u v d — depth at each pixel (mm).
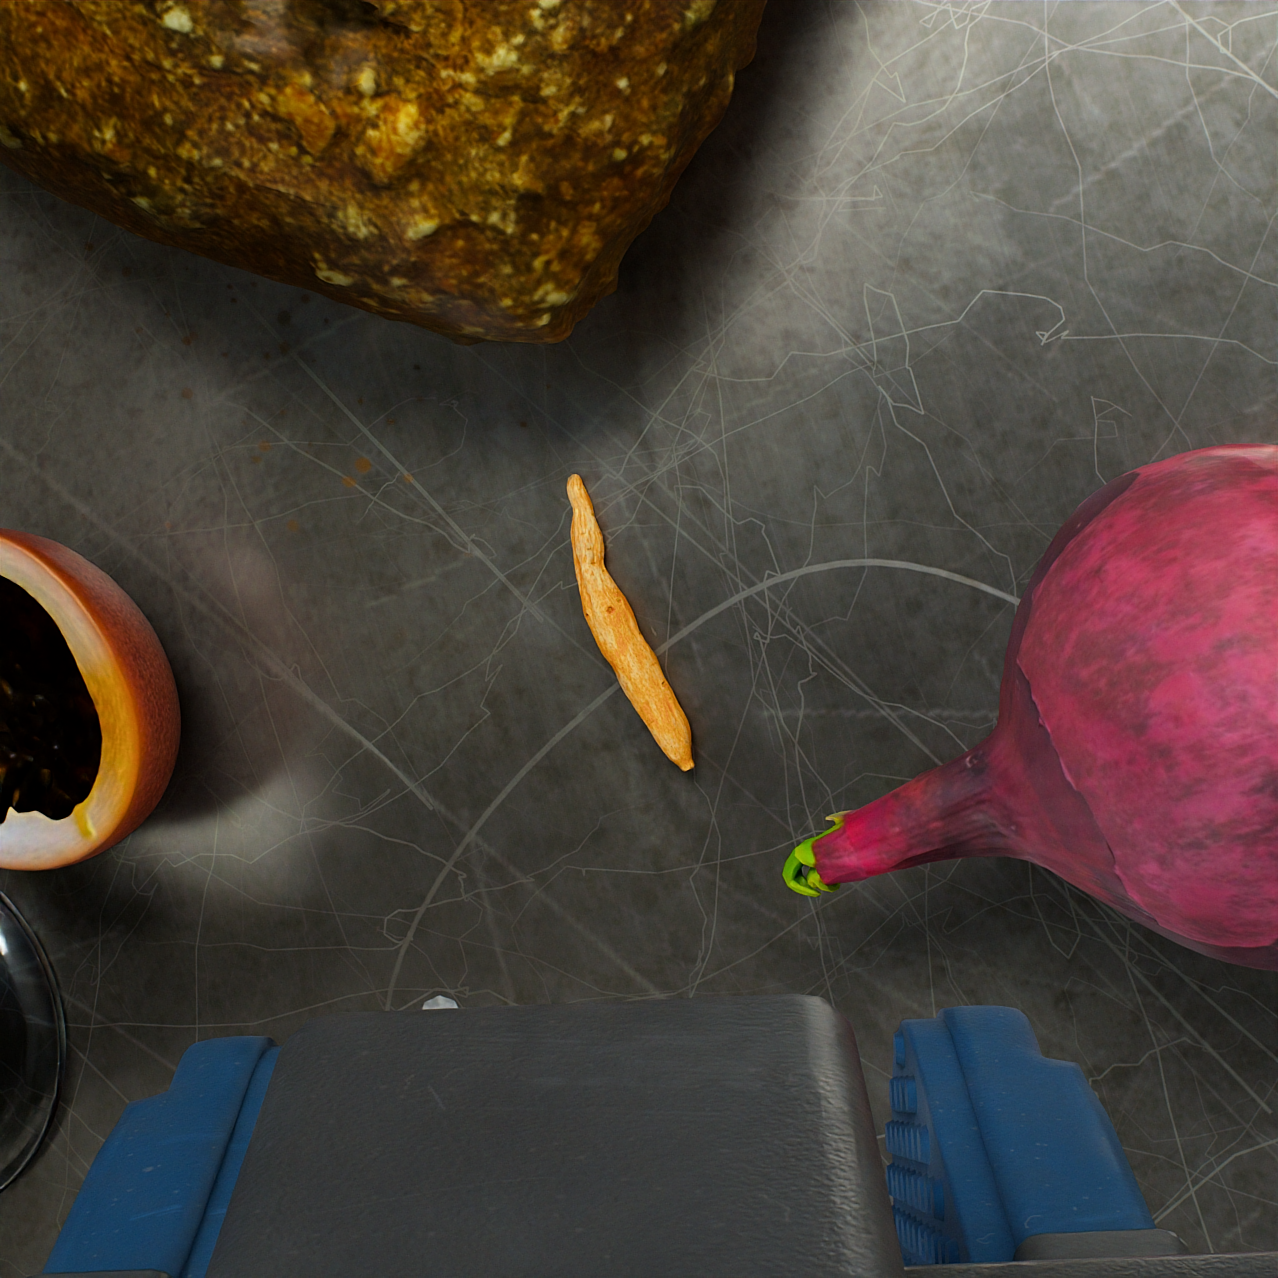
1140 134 354
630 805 388
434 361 391
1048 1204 159
